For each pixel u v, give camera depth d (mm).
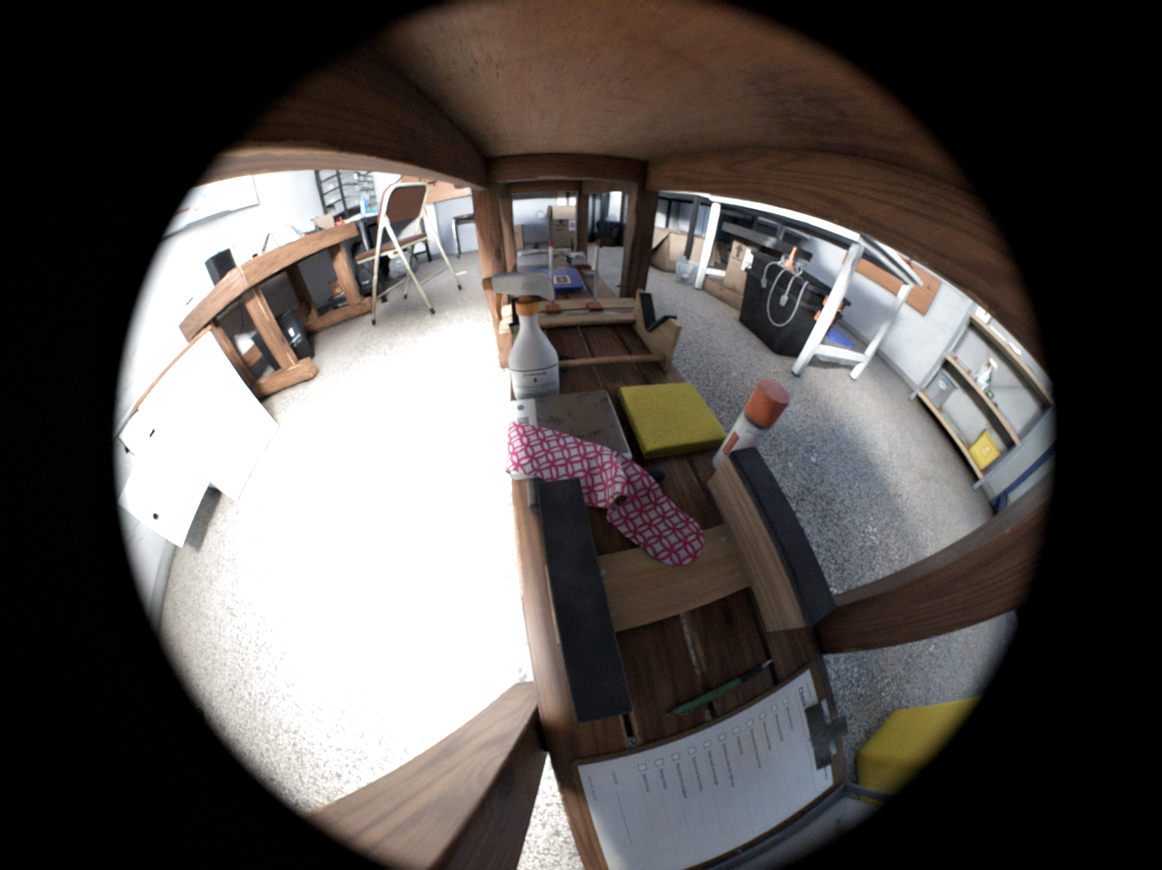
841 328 1754
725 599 260
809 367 1081
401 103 56
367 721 231
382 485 589
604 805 106
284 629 291
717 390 875
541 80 92
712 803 93
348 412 767
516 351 384
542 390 440
